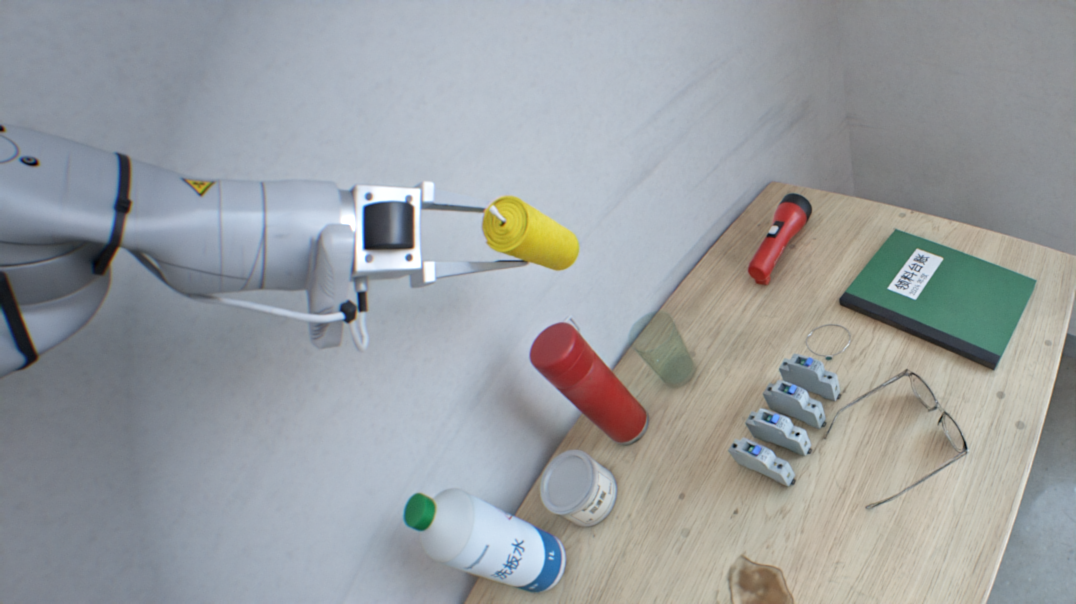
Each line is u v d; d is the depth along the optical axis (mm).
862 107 1149
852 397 663
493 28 345
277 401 252
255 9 135
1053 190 1118
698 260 862
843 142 1231
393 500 404
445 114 343
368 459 365
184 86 113
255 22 139
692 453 629
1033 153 1058
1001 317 706
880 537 557
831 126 1137
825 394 654
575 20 432
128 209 67
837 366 692
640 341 741
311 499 297
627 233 673
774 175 992
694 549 557
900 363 689
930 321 708
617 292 696
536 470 633
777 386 600
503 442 562
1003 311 712
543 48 414
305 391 281
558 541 553
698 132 729
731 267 818
